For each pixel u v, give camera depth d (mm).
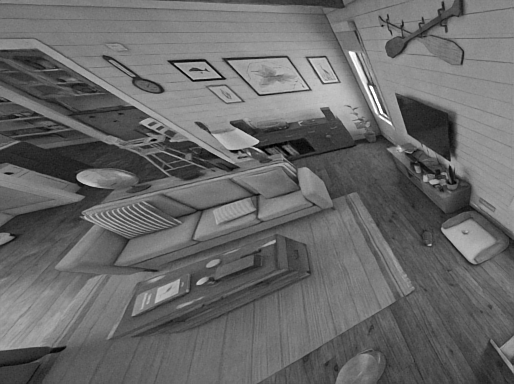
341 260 2061
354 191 3008
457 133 1830
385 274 1932
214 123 3046
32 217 2652
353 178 3291
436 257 2081
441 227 2411
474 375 1350
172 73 2479
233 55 2629
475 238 2195
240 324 1607
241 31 2513
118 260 1706
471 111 1465
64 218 2628
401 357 1431
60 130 4196
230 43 2539
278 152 3558
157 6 2089
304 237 2309
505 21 880
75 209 2768
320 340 1515
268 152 3625
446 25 1158
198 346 1495
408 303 1723
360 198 2873
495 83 1132
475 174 2045
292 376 1358
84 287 1877
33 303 1767
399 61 1888
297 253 1919
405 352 1454
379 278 1900
